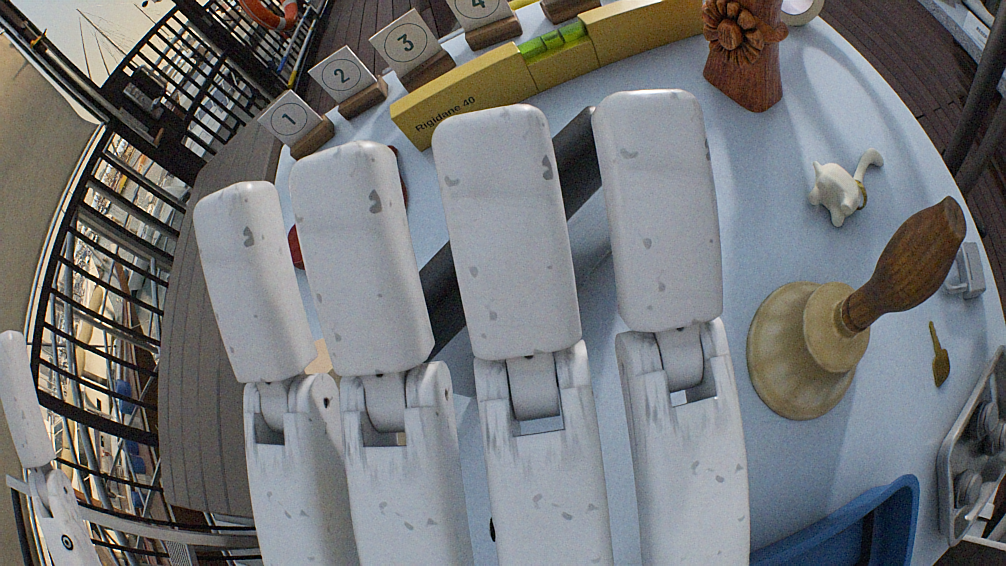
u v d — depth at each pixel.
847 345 0.119
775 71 0.206
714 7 0.182
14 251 0.310
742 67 0.207
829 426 0.150
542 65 0.297
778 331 0.166
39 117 0.361
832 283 0.135
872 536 0.089
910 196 0.155
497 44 0.378
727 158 0.234
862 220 0.176
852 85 0.201
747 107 0.238
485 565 0.198
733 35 0.184
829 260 0.182
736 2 0.167
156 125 0.983
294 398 0.053
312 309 0.332
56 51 0.334
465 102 0.314
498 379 0.050
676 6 0.254
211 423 0.586
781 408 0.164
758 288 0.199
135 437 0.647
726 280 0.209
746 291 0.201
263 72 1.748
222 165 0.999
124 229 0.821
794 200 0.204
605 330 0.229
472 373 0.224
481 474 0.223
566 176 0.150
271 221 0.051
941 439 0.088
